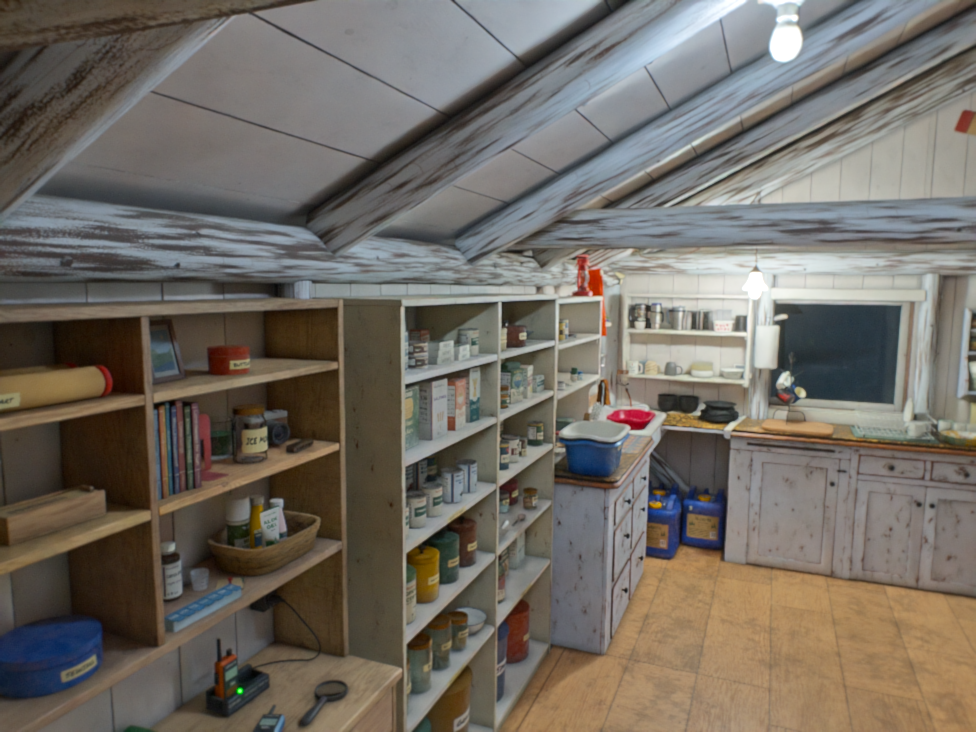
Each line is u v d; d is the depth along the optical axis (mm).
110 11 410
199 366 1718
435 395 2247
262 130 1451
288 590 1994
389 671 1877
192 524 1723
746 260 4791
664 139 2485
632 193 3526
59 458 1387
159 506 1327
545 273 3822
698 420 4976
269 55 1223
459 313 2662
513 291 3753
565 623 3541
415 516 2169
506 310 3376
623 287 5277
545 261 3718
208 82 1221
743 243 2778
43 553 1112
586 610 3490
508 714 2983
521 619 3274
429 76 1536
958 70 3724
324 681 1803
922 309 4477
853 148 4522
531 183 2640
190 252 1496
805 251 4679
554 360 3310
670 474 5247
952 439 4149
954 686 3220
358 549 2058
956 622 3841
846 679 3276
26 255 1174
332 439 1878
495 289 3508
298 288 1929
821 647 3568
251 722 1652
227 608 1504
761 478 4537
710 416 4885
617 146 2554
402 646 2035
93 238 1282
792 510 4490
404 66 1451
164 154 1377
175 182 1498
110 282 1388
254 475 1566
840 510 4374
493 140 1723
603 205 3544
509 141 1732
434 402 2243
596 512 3415
